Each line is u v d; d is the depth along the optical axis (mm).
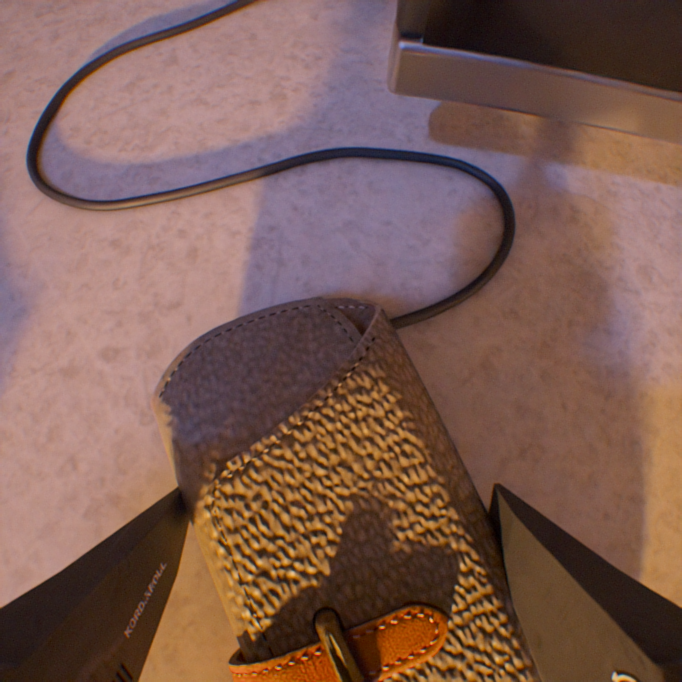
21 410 131
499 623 93
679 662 53
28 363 136
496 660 90
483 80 106
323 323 123
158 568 92
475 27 94
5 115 175
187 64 188
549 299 154
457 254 158
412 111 183
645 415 141
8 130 172
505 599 95
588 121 113
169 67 187
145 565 87
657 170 181
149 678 107
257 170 163
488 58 101
